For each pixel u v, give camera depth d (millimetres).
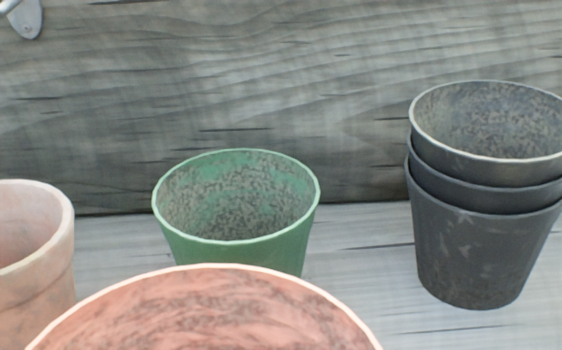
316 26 410
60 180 466
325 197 480
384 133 454
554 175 335
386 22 410
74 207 478
